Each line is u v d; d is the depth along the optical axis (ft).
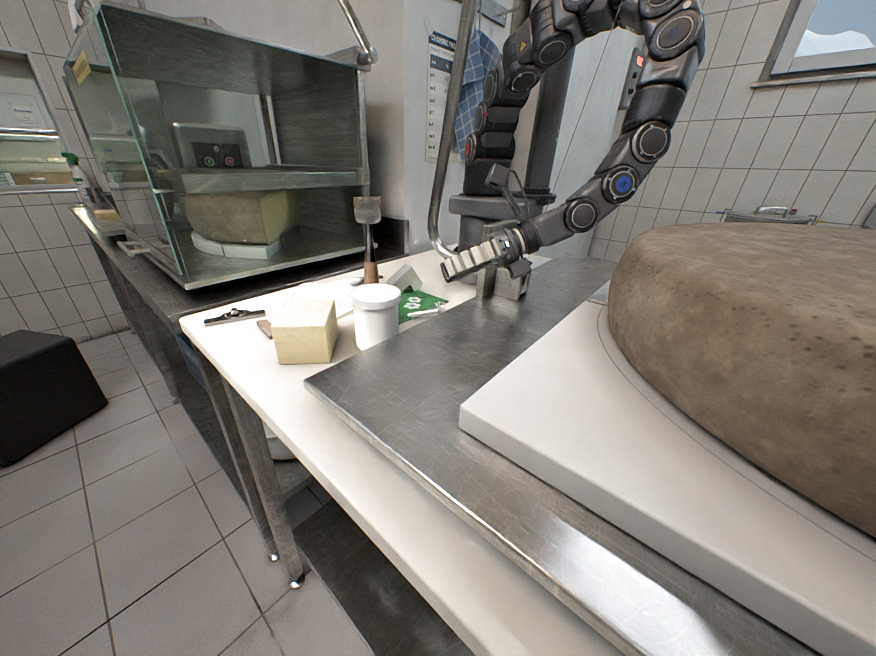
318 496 4.033
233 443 2.571
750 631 0.554
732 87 5.830
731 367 0.727
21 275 6.325
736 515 0.643
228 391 2.040
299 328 1.366
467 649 2.304
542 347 1.218
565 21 1.460
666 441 0.813
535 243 1.386
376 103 2.890
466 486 0.794
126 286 4.518
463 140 3.207
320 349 1.421
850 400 0.569
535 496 0.773
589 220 1.334
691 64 1.191
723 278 0.822
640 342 0.999
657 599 0.593
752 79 5.647
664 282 0.937
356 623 2.425
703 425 0.829
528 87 1.780
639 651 0.532
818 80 5.164
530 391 0.983
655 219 7.203
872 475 0.556
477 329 1.539
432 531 0.805
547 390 0.988
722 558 0.579
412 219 3.215
